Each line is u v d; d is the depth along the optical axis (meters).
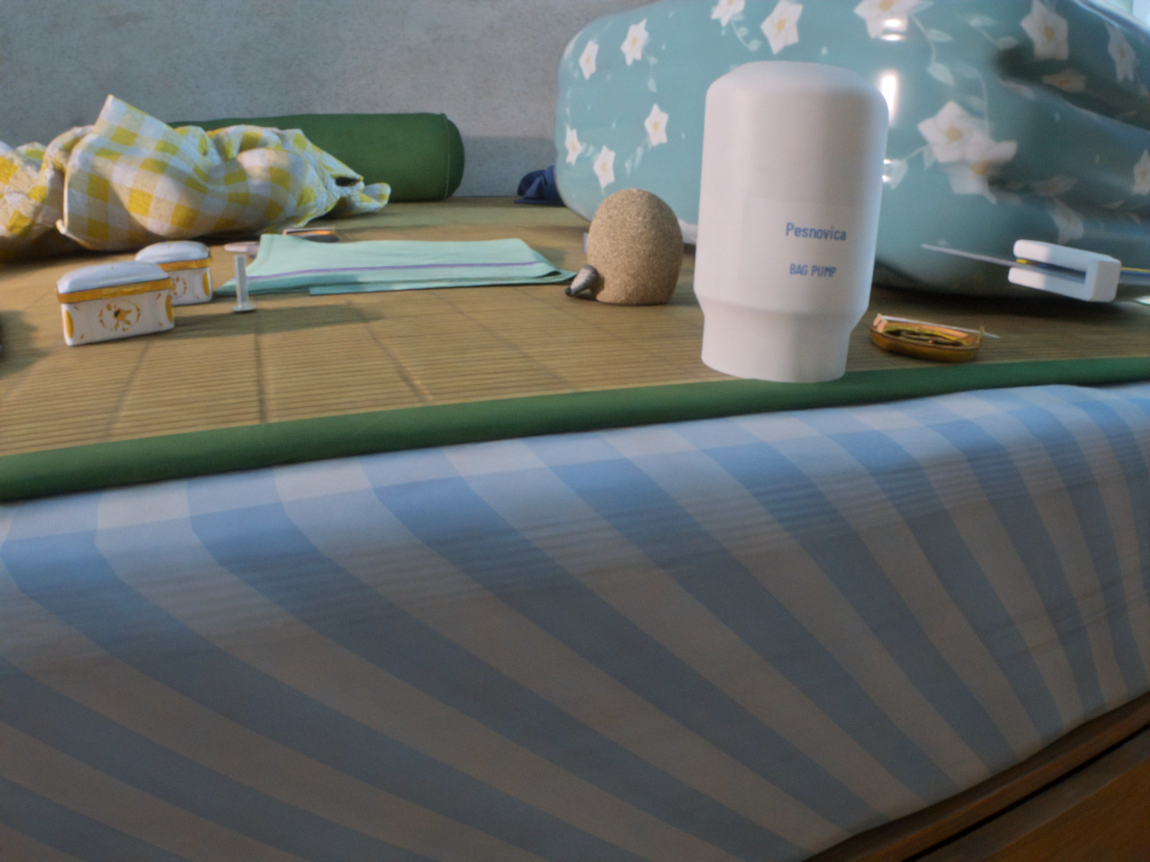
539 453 0.207
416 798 0.208
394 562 0.179
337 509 0.177
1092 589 0.307
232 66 1.349
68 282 0.294
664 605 0.210
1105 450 0.273
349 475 0.191
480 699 0.203
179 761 0.173
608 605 0.204
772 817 0.273
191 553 0.163
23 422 0.210
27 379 0.255
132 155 0.626
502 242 0.593
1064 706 0.344
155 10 1.249
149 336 0.317
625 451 0.212
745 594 0.219
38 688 0.153
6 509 0.169
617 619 0.206
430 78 1.499
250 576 0.166
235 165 0.706
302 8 1.350
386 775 0.200
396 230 0.775
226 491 0.181
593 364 0.275
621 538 0.198
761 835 0.276
